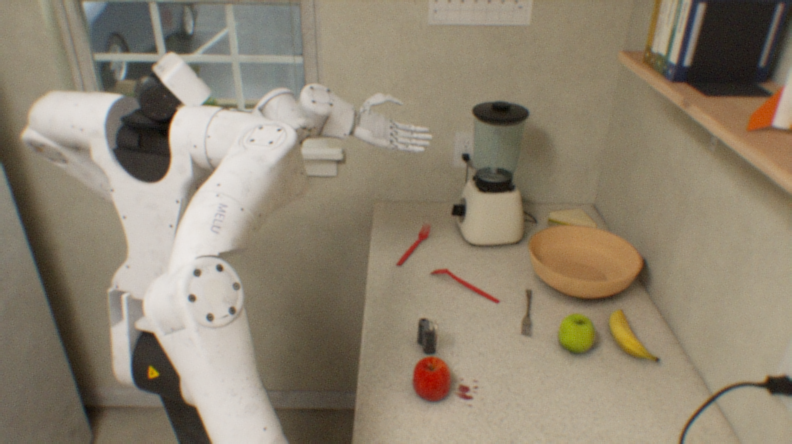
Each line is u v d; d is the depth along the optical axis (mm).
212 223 736
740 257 1094
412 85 1730
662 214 1416
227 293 714
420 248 1650
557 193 1895
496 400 1159
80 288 2090
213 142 913
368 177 1873
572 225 1585
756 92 938
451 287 1488
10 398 1689
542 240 1563
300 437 2221
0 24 1658
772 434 997
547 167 1851
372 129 1276
